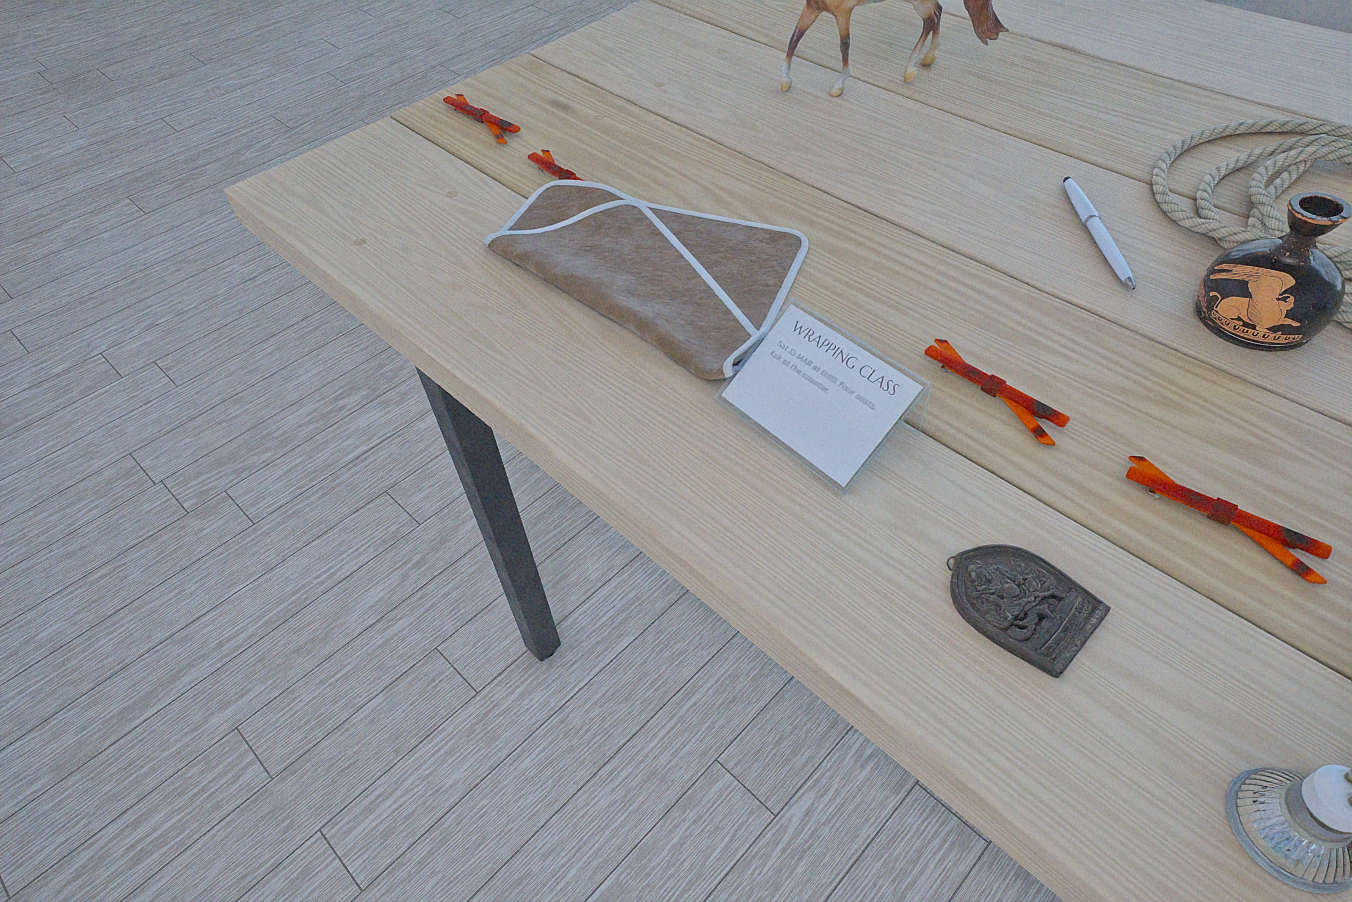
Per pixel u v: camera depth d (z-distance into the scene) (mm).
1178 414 526
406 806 1121
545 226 682
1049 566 453
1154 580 452
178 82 2487
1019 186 692
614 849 1074
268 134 2280
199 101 2410
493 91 837
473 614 1302
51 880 1088
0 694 1256
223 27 2718
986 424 528
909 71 800
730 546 477
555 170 725
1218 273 557
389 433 1557
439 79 2447
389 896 1053
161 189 2122
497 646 1265
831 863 1053
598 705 1198
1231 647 426
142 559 1399
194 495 1482
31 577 1386
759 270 634
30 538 1437
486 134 785
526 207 701
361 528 1419
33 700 1247
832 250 650
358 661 1260
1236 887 358
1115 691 413
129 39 2679
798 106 792
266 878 1074
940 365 564
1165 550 464
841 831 1076
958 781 393
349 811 1121
